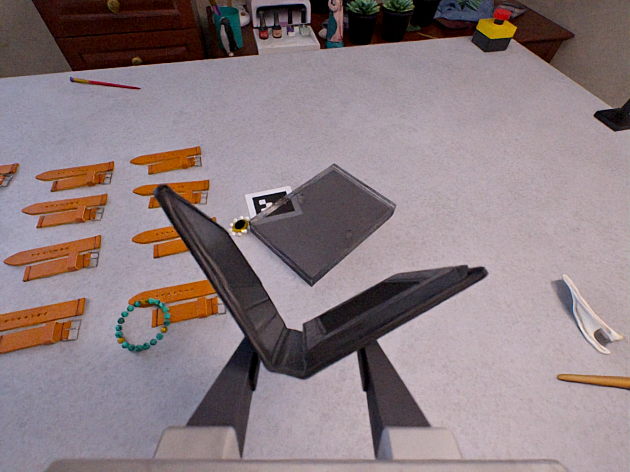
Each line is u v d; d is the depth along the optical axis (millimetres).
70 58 935
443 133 611
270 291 402
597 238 468
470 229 471
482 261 438
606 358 364
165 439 93
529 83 736
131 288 399
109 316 376
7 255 422
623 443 314
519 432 317
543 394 339
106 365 344
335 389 336
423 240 457
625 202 514
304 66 754
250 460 75
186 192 486
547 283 420
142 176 518
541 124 639
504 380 346
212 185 510
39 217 462
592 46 1158
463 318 388
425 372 349
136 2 873
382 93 692
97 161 536
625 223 487
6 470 288
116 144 564
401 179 531
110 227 455
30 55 1223
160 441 93
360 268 426
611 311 399
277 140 584
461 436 314
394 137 599
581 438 316
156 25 925
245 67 743
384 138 597
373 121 628
